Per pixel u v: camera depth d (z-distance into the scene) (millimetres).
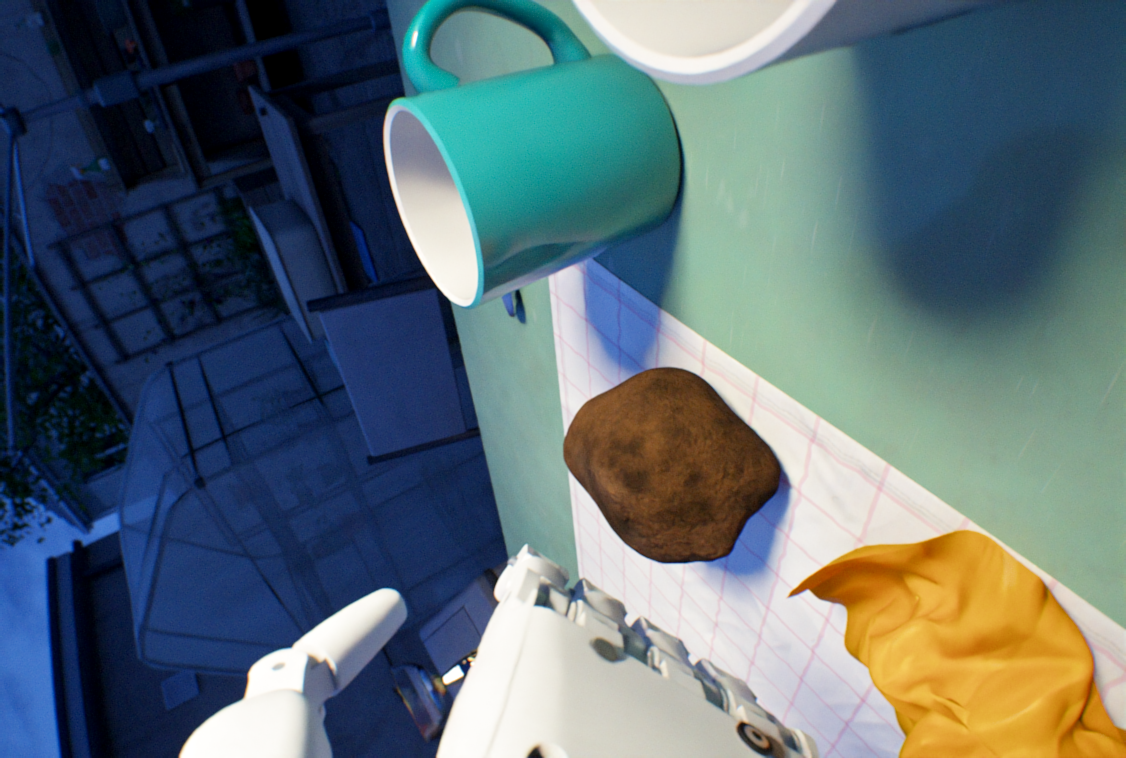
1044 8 124
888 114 168
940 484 206
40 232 3729
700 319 280
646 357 331
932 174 165
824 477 253
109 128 3624
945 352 185
